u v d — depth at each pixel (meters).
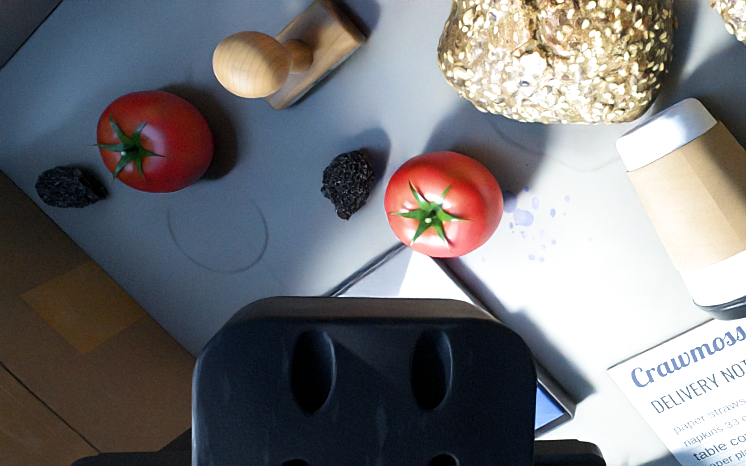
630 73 0.339
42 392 0.378
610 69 0.335
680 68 0.366
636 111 0.357
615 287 0.416
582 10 0.322
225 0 0.382
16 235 0.422
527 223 0.408
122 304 0.453
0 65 0.409
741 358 0.420
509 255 0.417
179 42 0.394
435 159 0.365
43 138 0.428
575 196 0.399
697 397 0.433
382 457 0.106
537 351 0.439
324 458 0.104
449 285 0.426
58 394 0.385
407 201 0.366
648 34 0.334
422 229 0.369
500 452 0.111
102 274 0.454
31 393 0.373
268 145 0.411
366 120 0.398
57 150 0.430
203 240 0.440
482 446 0.110
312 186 0.417
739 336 0.415
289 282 0.443
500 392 0.110
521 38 0.332
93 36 0.399
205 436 0.100
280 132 0.407
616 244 0.406
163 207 0.435
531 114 0.360
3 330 0.381
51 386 0.384
